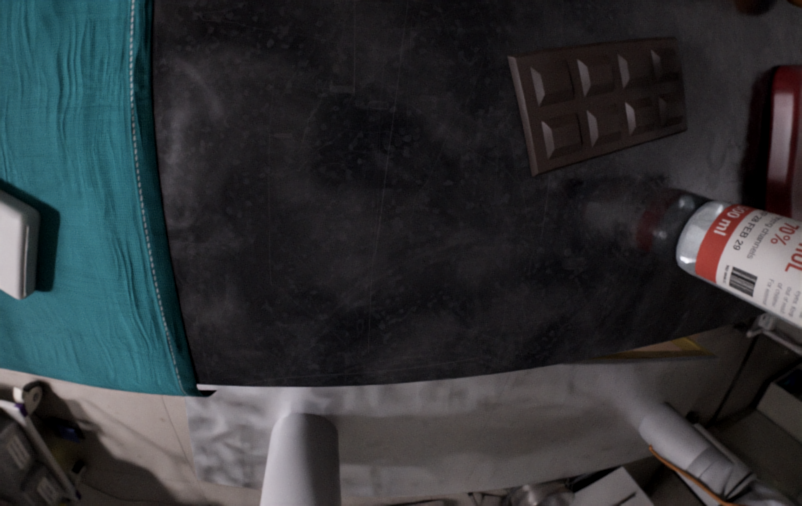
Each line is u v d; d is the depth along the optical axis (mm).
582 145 163
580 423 511
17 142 113
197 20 119
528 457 514
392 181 157
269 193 149
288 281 164
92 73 114
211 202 145
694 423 1803
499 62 147
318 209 155
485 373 204
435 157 157
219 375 174
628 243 193
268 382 180
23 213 115
